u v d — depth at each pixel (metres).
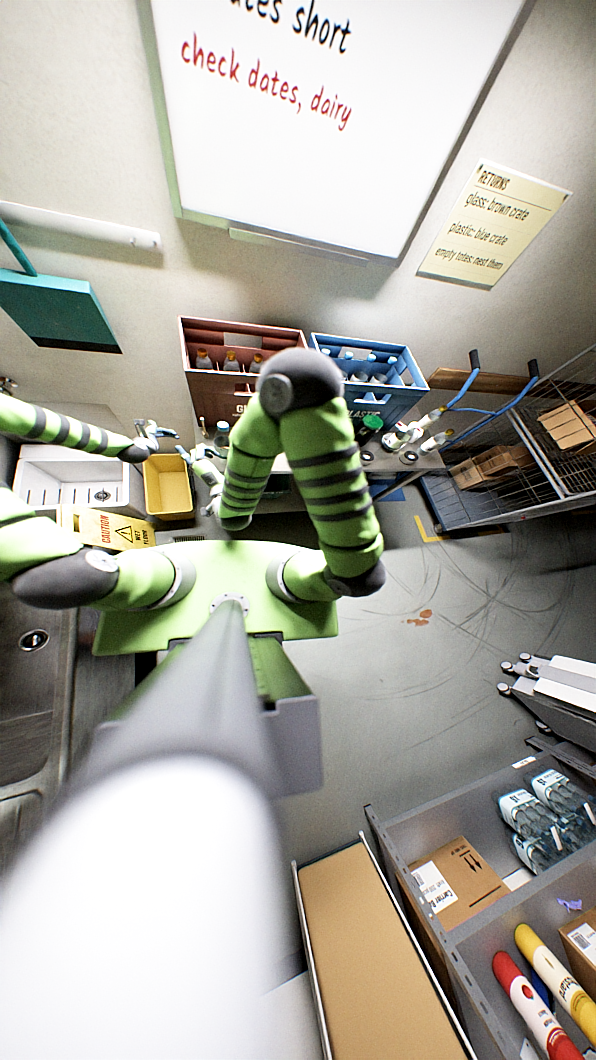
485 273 0.795
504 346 1.096
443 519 1.924
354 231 0.649
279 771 0.237
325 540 0.397
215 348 0.875
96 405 1.123
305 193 0.573
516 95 0.489
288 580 0.545
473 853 1.164
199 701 0.077
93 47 0.397
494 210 0.650
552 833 1.142
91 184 0.528
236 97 0.449
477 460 1.927
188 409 1.226
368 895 1.026
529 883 0.931
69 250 0.621
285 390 0.261
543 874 0.951
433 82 0.459
